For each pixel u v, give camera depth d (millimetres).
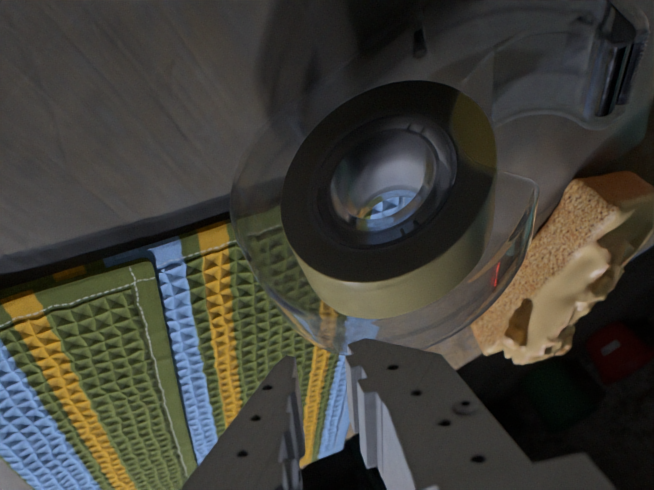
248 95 187
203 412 342
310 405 405
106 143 181
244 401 352
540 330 346
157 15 157
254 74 181
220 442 93
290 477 89
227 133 195
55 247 206
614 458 3351
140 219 210
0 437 267
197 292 248
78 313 227
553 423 3262
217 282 248
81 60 158
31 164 177
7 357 231
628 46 157
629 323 3320
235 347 296
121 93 170
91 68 161
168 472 393
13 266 206
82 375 261
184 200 211
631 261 2574
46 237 201
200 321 266
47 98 163
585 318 2955
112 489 377
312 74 190
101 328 240
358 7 177
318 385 380
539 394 3302
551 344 338
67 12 148
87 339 242
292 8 170
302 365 343
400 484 90
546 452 3518
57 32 151
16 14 144
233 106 188
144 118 179
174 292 242
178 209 213
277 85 188
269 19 169
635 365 3289
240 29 168
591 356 3274
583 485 60
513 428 3622
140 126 181
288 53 180
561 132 267
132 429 322
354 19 180
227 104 186
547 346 346
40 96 162
